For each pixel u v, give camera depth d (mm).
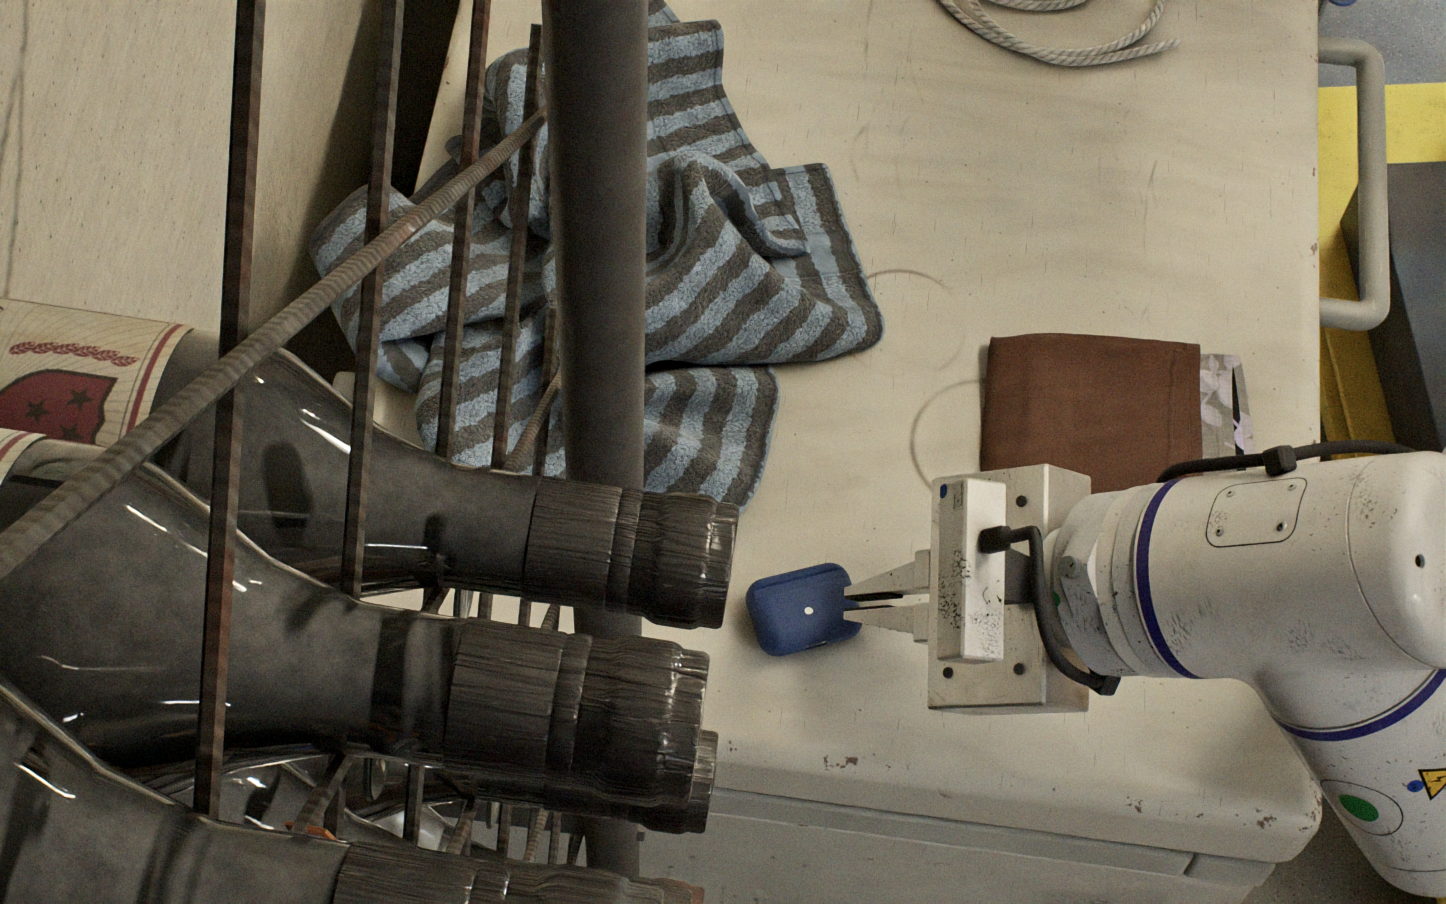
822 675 1278
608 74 557
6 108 986
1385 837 1107
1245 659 1053
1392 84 2603
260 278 1475
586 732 412
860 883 1428
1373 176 1486
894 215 1436
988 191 1447
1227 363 1364
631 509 513
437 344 1355
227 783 529
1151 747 1261
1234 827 1251
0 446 415
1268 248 1430
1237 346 1393
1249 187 1454
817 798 1295
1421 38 2638
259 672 409
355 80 1685
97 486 253
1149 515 1079
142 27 1162
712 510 514
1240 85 1495
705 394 1340
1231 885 1344
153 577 403
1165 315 1403
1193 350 1363
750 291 1330
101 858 317
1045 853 1334
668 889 546
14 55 987
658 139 1454
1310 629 1016
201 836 326
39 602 393
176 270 1281
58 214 1071
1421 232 2193
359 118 1717
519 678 414
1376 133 1504
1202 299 1410
